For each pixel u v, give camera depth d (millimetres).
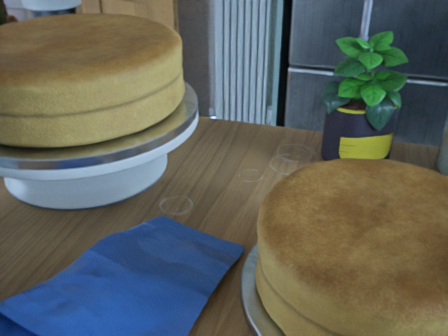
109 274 411
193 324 394
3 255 466
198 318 399
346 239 356
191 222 513
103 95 452
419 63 1546
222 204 542
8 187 559
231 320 397
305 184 417
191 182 582
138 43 510
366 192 408
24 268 450
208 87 2558
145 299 398
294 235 356
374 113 558
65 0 2011
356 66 558
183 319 391
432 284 311
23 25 579
